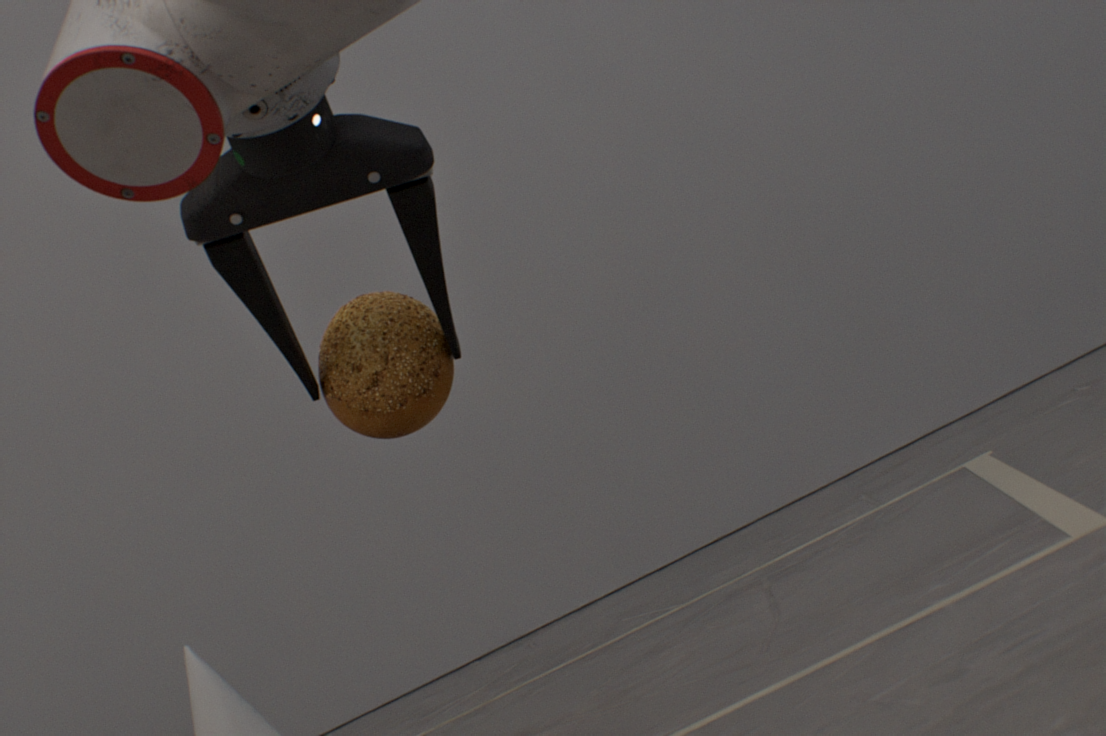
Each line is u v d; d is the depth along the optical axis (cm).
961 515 106.8
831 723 71.9
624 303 161.7
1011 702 61.5
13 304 165.2
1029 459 115.0
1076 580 74.7
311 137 119.8
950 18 159.5
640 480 161.9
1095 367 146.2
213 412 164.2
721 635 107.7
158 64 100.9
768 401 161.1
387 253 163.0
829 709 74.5
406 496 163.3
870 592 96.8
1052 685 61.0
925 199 159.9
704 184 161.1
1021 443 124.2
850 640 86.6
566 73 161.7
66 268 164.8
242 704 126.4
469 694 140.4
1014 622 73.0
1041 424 128.7
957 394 160.1
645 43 161.2
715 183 161.1
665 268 161.5
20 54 164.7
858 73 160.1
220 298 164.0
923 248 160.0
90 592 165.2
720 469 161.5
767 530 149.9
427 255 126.8
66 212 164.7
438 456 163.0
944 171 159.8
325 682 164.0
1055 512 92.0
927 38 159.7
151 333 164.4
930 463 139.1
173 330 164.3
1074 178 159.1
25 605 165.6
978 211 159.7
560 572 162.5
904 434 160.4
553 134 161.9
